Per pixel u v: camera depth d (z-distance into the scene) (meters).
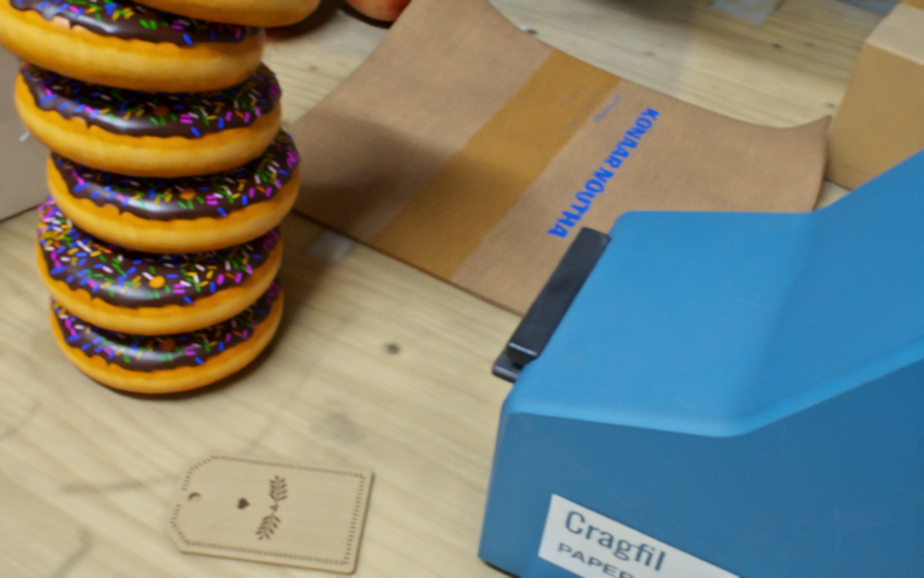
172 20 0.379
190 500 0.442
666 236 0.402
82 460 0.453
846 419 0.292
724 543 0.348
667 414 0.327
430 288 0.538
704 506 0.341
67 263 0.439
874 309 0.297
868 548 0.319
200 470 0.450
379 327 0.517
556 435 0.353
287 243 0.554
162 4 0.366
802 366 0.306
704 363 0.340
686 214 0.410
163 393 0.480
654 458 0.337
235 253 0.451
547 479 0.370
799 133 0.625
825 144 0.604
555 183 0.598
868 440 0.293
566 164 0.610
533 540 0.397
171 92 0.410
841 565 0.329
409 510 0.446
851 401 0.287
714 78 0.689
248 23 0.383
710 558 0.356
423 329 0.518
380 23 0.707
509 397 0.357
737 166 0.620
